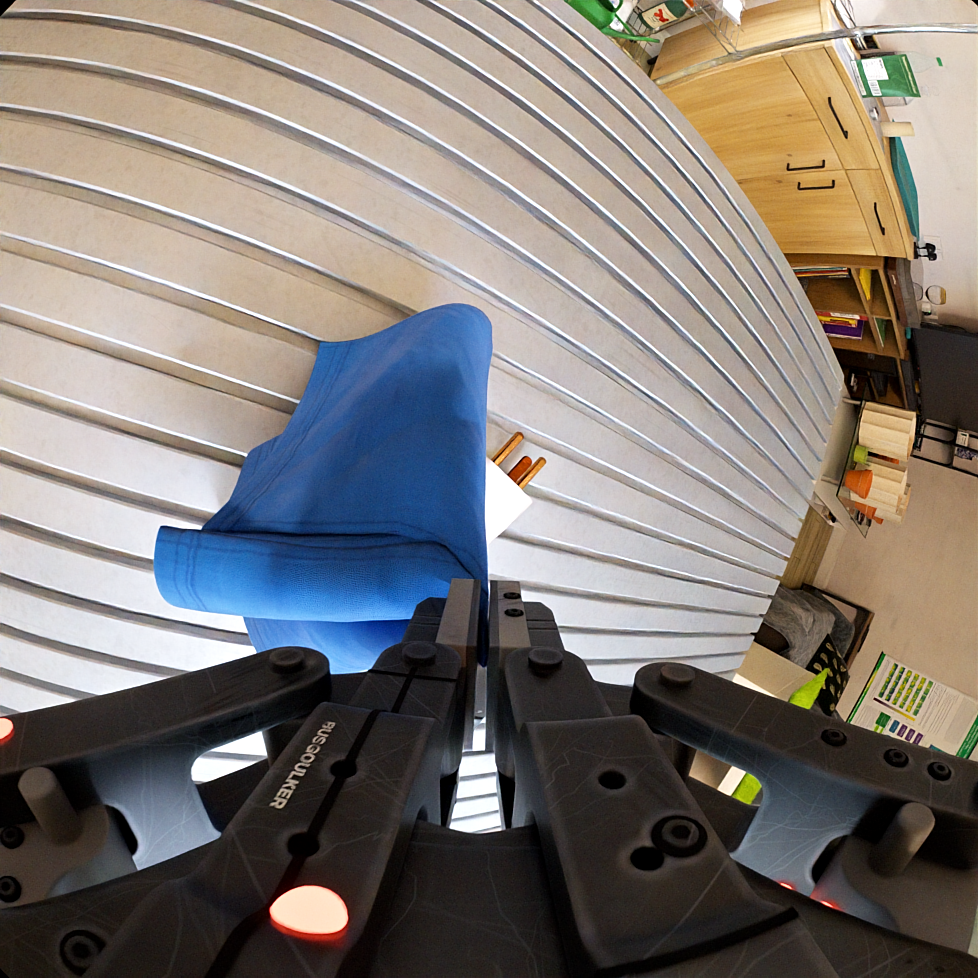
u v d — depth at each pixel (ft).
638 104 0.990
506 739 0.199
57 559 0.604
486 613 0.321
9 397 0.487
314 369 0.785
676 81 2.915
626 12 2.591
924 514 8.542
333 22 0.556
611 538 1.388
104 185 0.474
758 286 1.507
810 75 1.988
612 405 1.236
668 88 3.003
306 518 0.483
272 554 0.420
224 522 0.521
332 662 0.480
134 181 0.506
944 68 1.299
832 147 2.634
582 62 0.861
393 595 0.376
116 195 0.499
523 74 0.804
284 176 0.656
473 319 0.687
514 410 1.072
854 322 5.351
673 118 1.069
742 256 1.407
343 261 0.772
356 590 0.386
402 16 0.615
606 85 0.920
